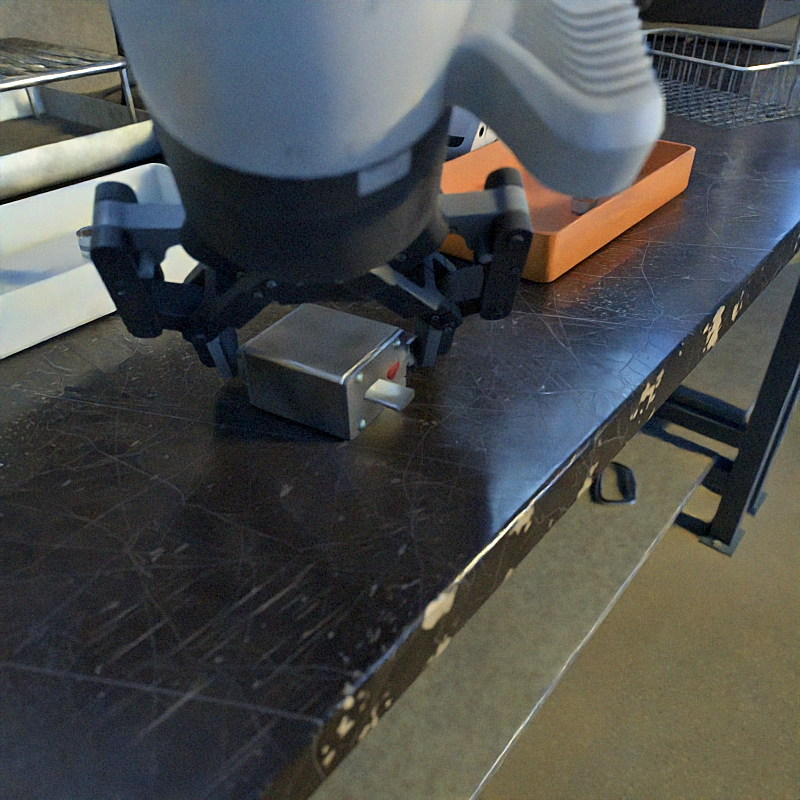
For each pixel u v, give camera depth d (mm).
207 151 145
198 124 138
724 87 756
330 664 191
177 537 231
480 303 260
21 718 180
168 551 226
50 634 201
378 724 821
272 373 271
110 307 355
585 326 339
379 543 227
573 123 134
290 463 260
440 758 787
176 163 160
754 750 967
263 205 156
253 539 229
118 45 630
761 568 1228
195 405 292
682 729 994
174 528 234
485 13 141
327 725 180
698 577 1215
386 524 234
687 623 1138
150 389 302
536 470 254
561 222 441
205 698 184
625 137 134
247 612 206
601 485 1133
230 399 295
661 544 1278
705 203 472
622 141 134
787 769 946
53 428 281
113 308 357
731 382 1384
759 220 446
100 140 541
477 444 267
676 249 412
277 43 116
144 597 211
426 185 174
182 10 115
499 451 264
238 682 187
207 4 112
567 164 140
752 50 933
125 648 196
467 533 230
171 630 201
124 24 128
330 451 266
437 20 127
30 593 213
